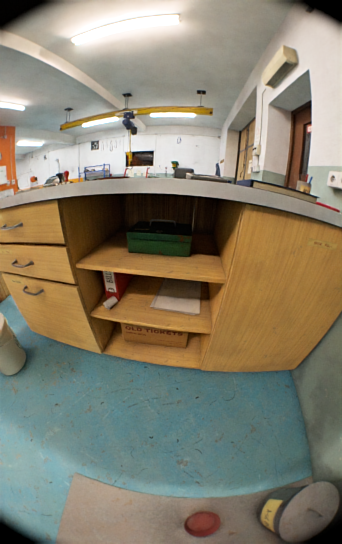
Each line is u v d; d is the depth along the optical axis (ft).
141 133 15.308
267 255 1.480
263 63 2.735
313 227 1.260
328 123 1.548
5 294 4.047
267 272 1.570
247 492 0.954
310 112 2.705
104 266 1.879
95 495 0.852
